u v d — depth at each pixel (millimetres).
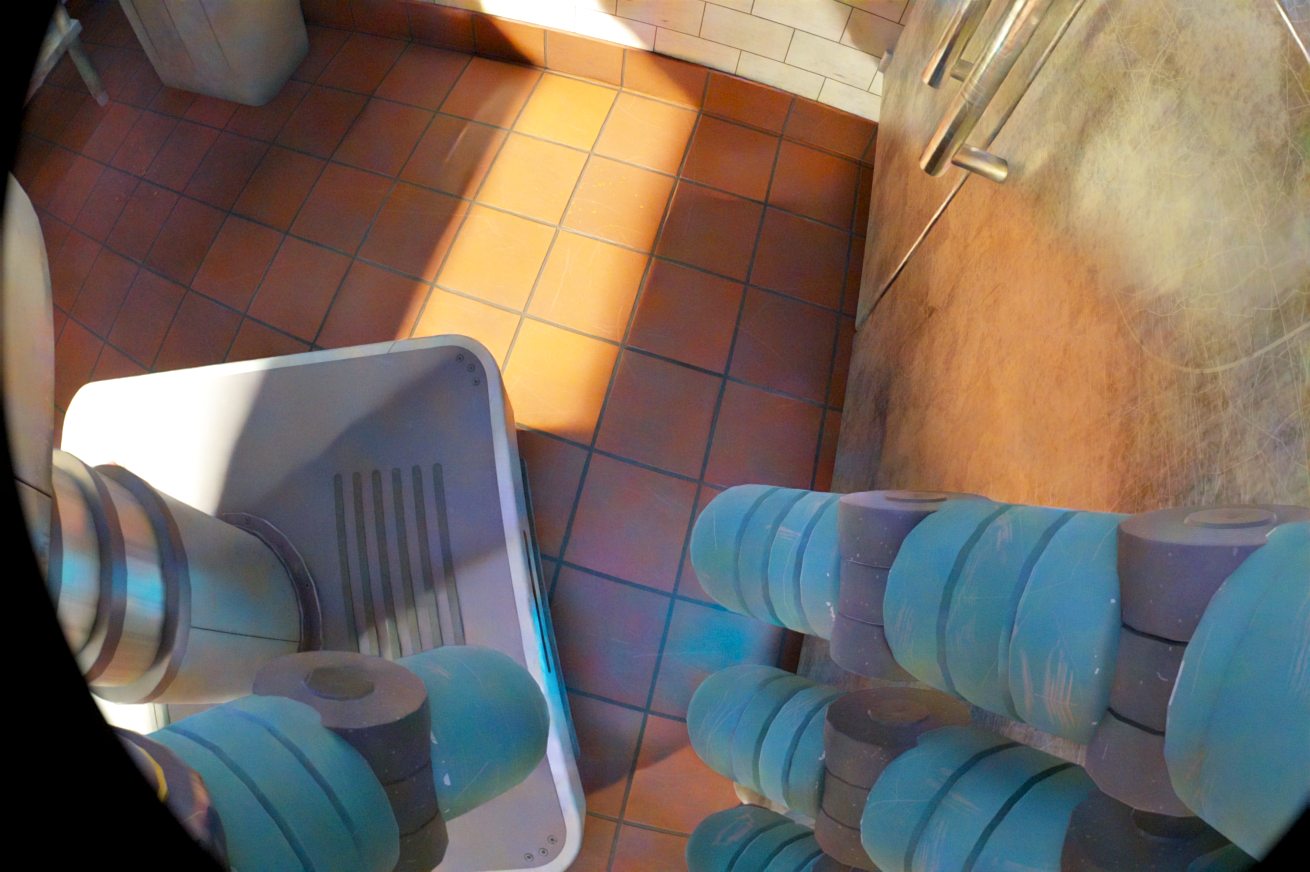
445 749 83
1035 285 363
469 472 586
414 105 1110
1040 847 55
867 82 1097
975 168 444
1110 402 261
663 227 1091
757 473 937
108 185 885
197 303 848
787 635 839
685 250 1079
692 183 1143
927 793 74
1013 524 75
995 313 410
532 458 881
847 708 100
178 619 273
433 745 82
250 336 852
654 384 967
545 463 882
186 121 992
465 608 528
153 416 513
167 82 1001
